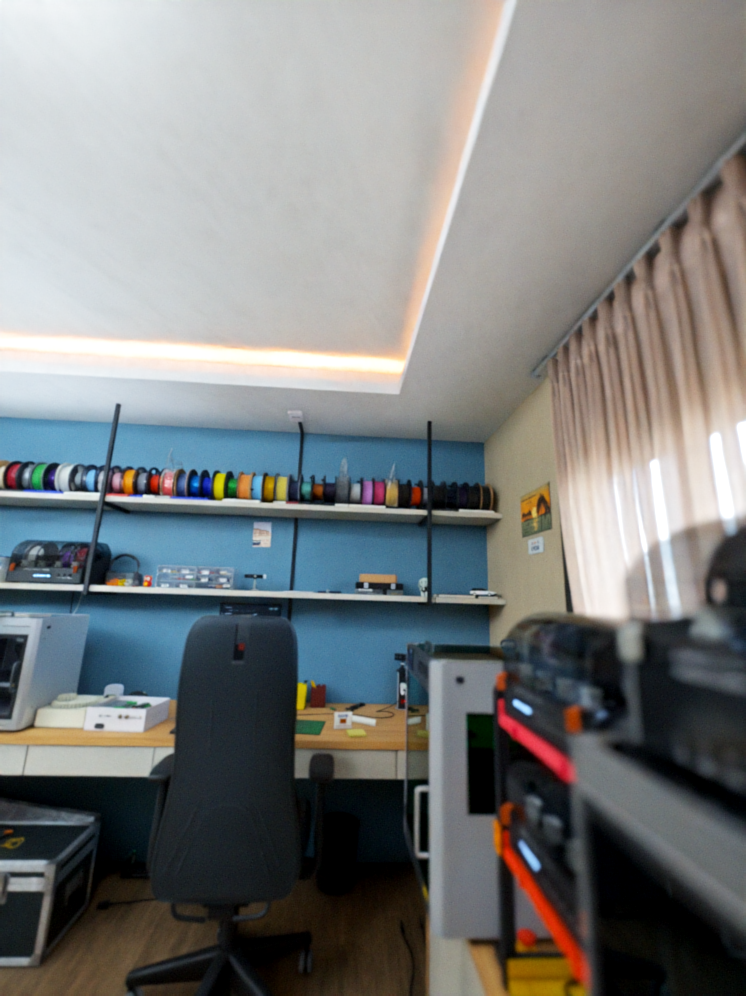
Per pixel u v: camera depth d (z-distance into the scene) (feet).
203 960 4.810
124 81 3.494
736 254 3.221
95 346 7.373
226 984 4.744
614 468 4.295
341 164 4.109
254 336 6.929
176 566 8.439
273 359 7.595
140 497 7.763
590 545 4.621
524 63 2.747
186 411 8.308
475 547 8.891
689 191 3.559
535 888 2.660
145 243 5.131
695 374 3.407
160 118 3.760
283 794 4.626
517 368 6.366
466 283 4.683
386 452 9.232
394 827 7.671
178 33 3.180
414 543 8.831
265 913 4.393
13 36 3.230
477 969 3.176
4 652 7.154
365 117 3.697
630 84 2.840
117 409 8.008
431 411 7.938
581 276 4.527
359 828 7.634
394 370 7.827
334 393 7.355
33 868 5.453
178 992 4.984
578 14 2.510
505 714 3.279
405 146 3.925
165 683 7.962
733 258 3.243
